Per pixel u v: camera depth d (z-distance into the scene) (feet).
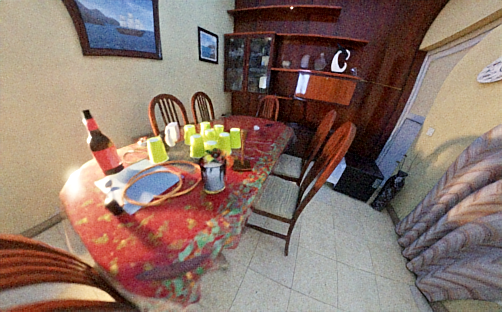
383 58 5.099
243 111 9.515
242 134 1.852
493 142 1.868
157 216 1.274
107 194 1.379
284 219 2.688
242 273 2.855
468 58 2.599
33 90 2.112
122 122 4.160
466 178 2.026
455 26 3.039
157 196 1.454
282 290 2.611
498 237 1.657
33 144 2.329
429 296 2.149
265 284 2.697
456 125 2.590
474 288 1.739
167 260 0.948
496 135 1.843
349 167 4.904
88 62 2.807
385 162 6.456
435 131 3.287
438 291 2.045
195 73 6.107
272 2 5.804
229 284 2.649
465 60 2.636
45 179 2.672
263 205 2.723
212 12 5.544
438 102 3.232
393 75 5.218
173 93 5.495
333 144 2.171
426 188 3.289
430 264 2.370
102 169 1.591
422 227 2.877
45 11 1.968
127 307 1.058
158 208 1.356
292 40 6.378
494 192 1.703
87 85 2.993
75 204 1.220
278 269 2.974
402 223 3.664
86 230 1.021
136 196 1.446
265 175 2.021
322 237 3.743
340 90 5.786
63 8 2.086
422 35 3.931
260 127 4.287
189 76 5.883
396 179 4.030
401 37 4.332
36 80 2.104
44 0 1.944
